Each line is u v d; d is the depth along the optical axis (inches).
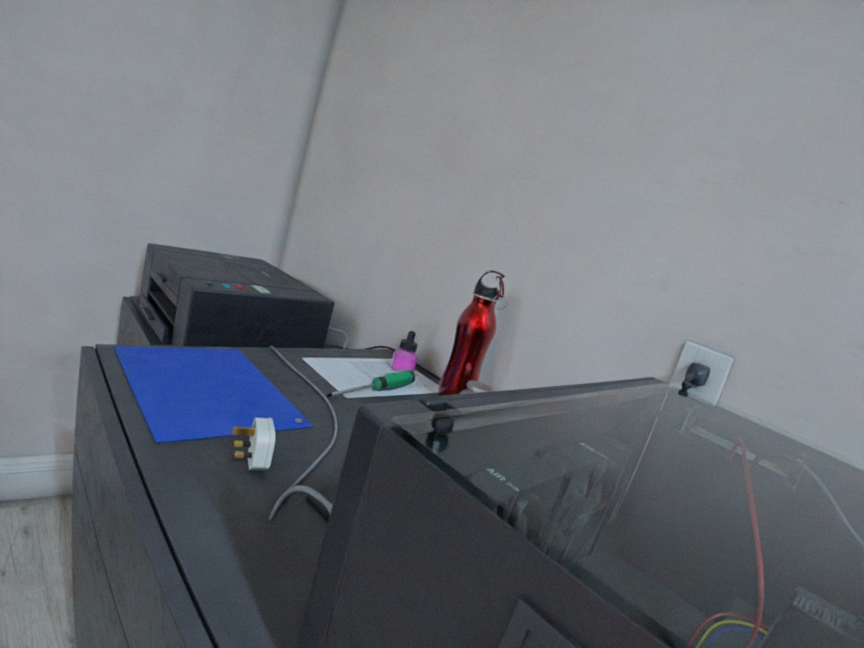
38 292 44.23
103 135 43.81
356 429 9.58
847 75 20.60
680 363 26.25
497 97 37.15
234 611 12.73
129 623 16.00
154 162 47.93
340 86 53.92
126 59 42.77
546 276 33.10
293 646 12.22
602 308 30.04
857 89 20.29
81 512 24.73
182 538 14.78
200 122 49.65
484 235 37.32
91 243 46.32
